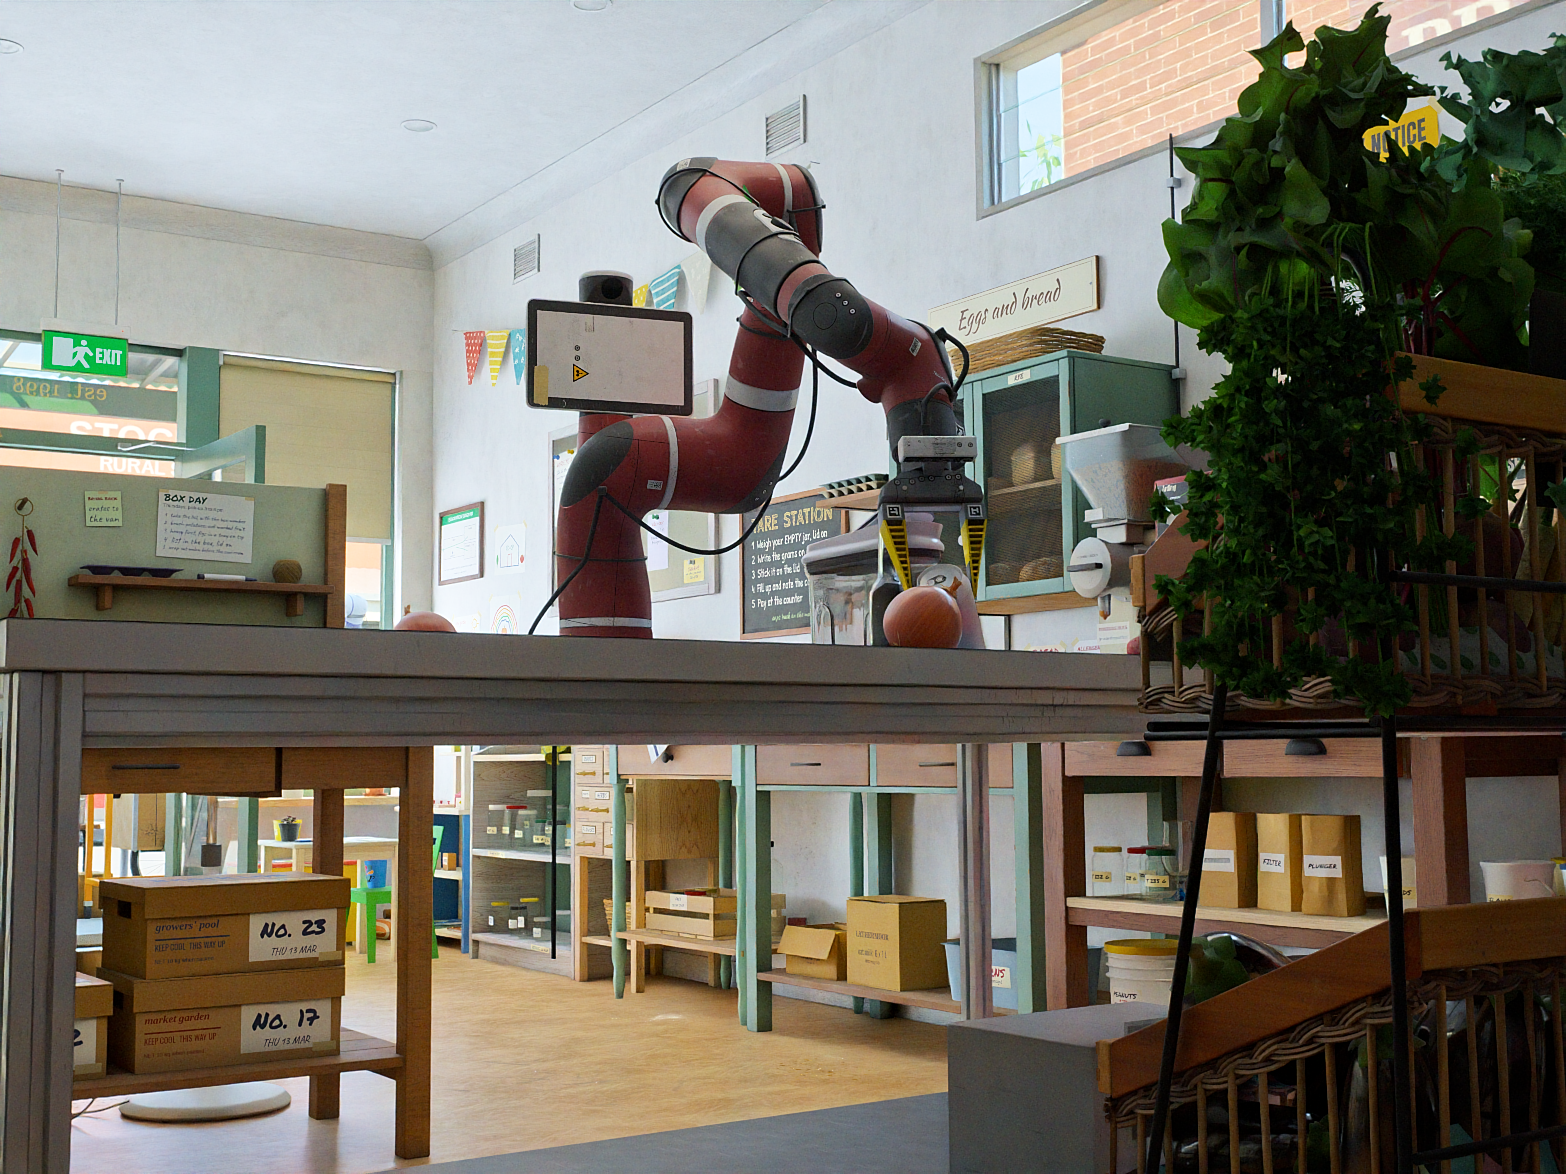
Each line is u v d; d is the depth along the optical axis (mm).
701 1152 2650
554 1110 4212
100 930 8791
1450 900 3441
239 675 1239
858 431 5977
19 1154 1137
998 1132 2264
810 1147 2677
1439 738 3467
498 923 7468
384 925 8202
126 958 3660
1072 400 4611
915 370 2268
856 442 5984
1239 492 1195
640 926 6310
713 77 6673
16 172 7712
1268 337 1182
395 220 8446
